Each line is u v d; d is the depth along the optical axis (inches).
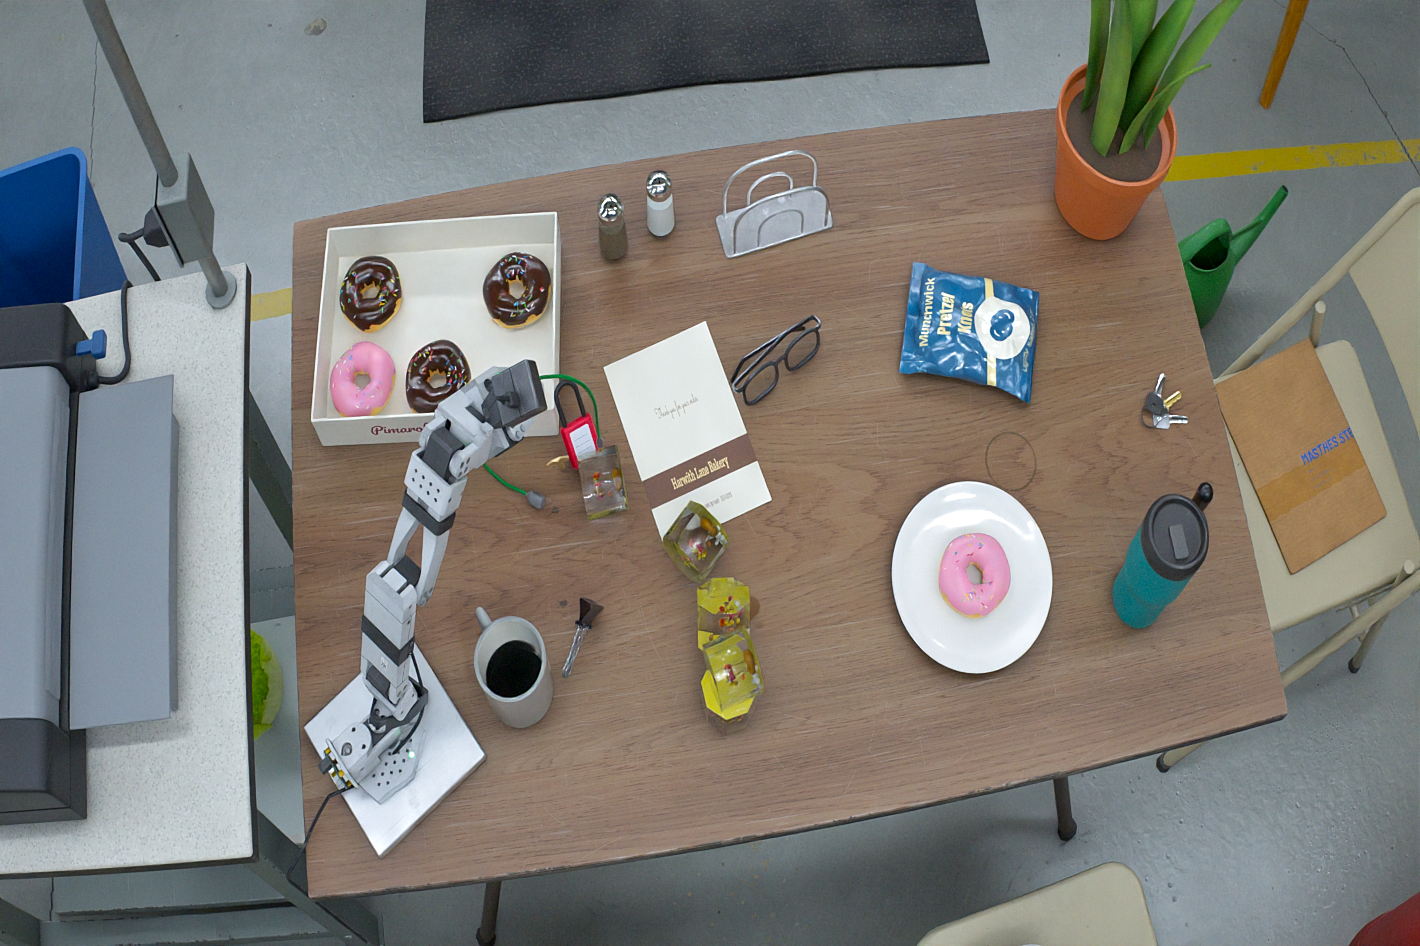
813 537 66.21
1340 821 89.95
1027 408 68.57
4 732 52.41
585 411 66.61
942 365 68.19
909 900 88.81
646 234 71.89
